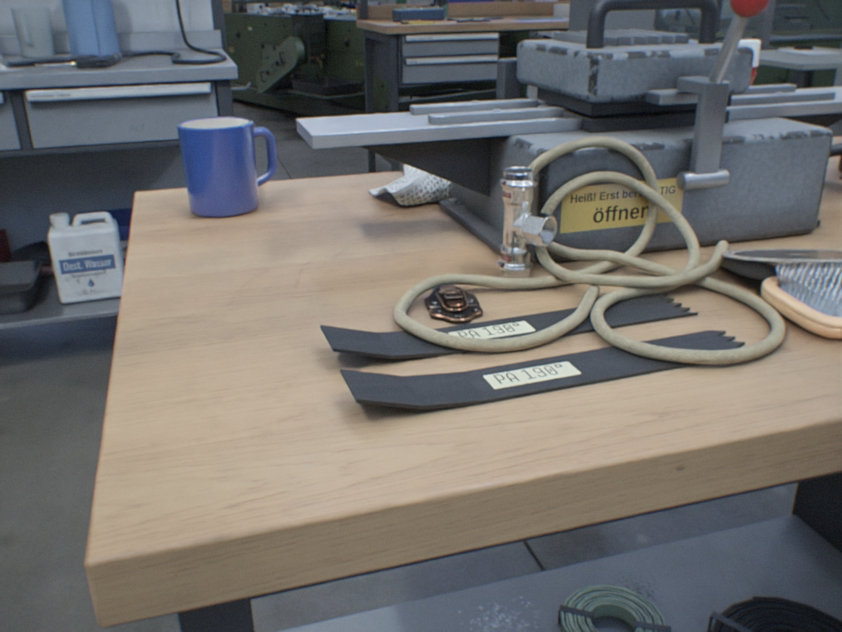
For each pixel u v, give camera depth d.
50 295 2.504
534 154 0.674
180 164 2.884
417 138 0.699
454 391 0.482
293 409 0.472
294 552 0.380
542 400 0.479
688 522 1.717
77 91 2.098
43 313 2.368
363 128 0.698
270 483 0.403
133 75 2.123
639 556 1.368
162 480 0.407
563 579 1.318
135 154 2.827
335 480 0.405
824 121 0.868
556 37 0.829
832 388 0.488
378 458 0.423
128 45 2.665
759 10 0.608
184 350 0.549
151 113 2.199
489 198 0.788
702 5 0.740
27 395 2.283
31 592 1.544
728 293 0.623
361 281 0.671
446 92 7.147
